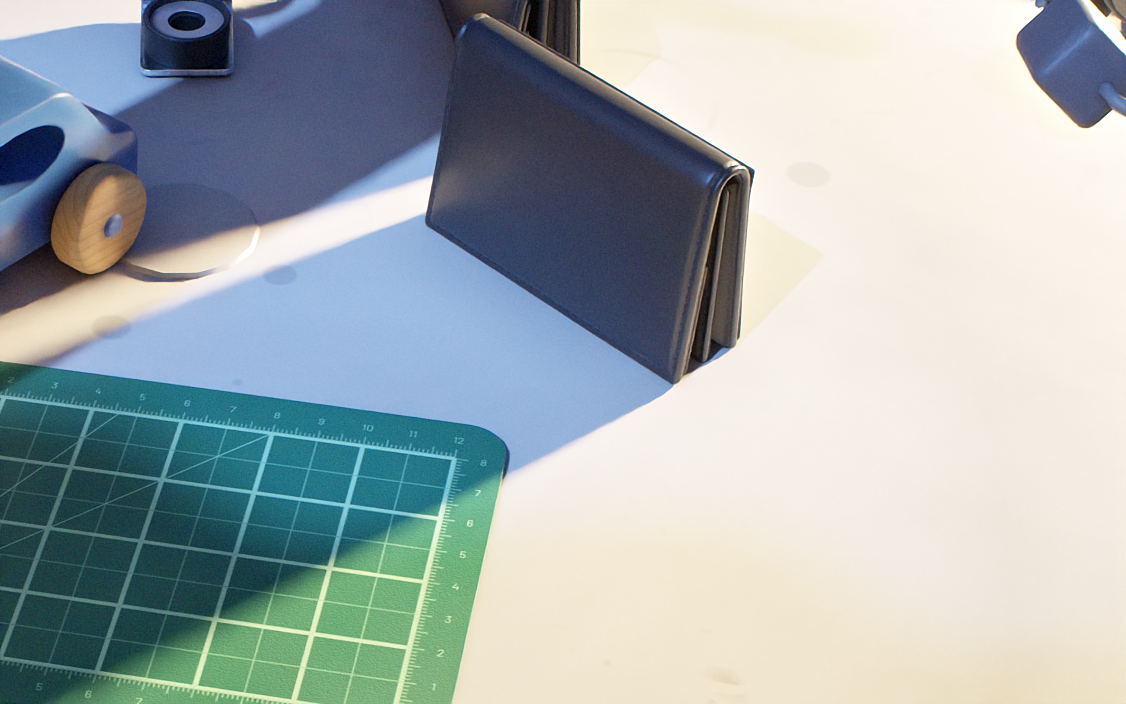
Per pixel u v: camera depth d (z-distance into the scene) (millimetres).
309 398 894
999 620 829
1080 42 611
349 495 860
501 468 869
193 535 849
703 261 872
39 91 895
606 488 867
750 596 836
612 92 885
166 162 976
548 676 814
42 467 868
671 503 862
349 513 855
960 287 934
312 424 882
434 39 1027
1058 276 938
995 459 877
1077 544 851
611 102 881
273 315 921
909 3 1048
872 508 861
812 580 840
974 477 871
